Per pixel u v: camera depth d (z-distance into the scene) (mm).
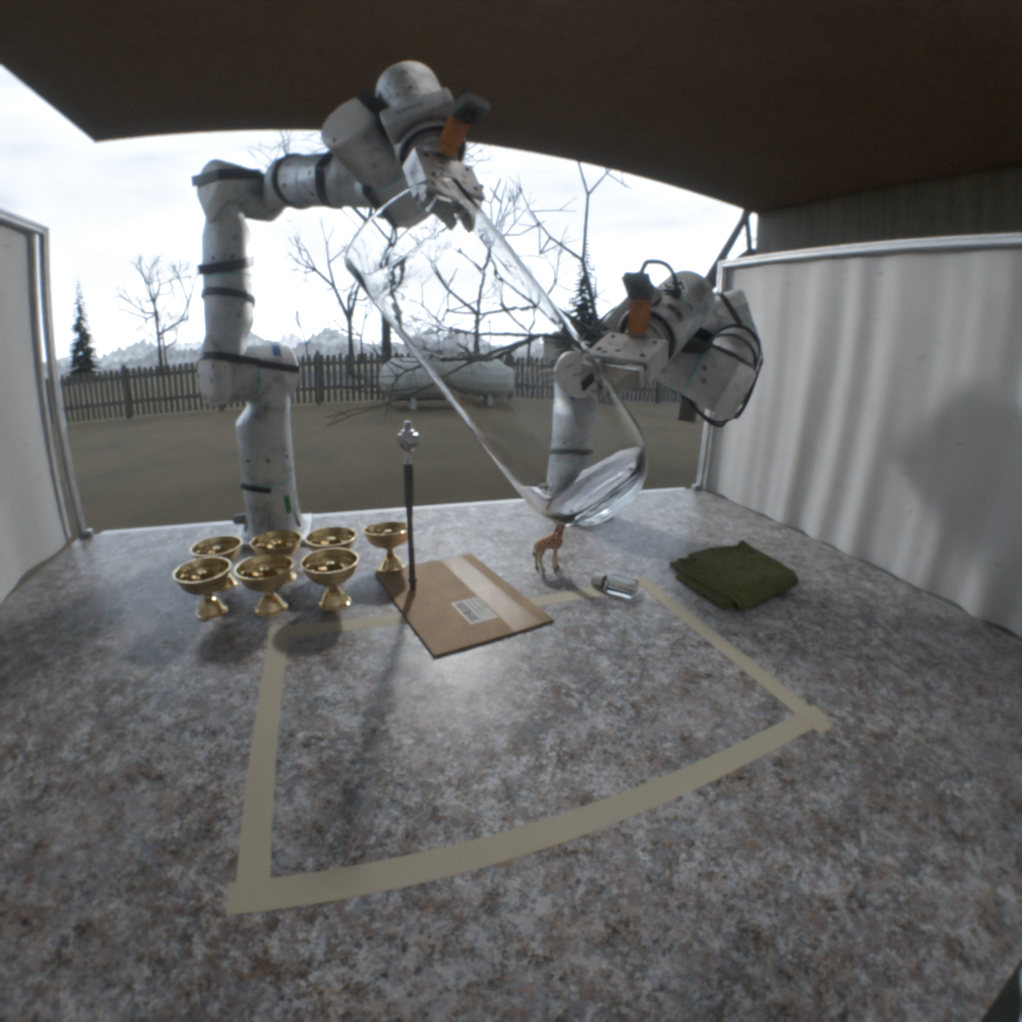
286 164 700
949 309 725
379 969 256
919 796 372
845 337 991
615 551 1034
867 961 231
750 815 390
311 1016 215
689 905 307
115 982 198
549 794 431
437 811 406
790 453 1197
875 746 454
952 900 256
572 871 347
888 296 855
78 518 933
